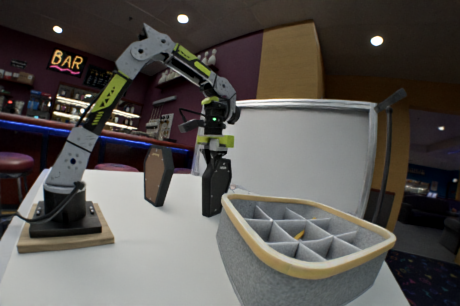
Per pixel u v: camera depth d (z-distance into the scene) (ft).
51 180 0.630
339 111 2.344
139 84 12.031
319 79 4.779
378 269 0.531
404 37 2.689
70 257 0.536
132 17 5.355
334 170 2.364
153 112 11.126
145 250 0.847
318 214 1.382
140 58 0.888
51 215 0.615
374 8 2.461
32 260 0.377
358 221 0.924
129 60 0.855
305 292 0.403
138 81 11.894
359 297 0.495
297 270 0.402
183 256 0.885
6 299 0.173
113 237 0.805
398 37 2.859
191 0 4.505
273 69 5.318
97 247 0.711
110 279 0.527
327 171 2.444
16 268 0.289
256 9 4.596
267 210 1.447
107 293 0.443
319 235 0.967
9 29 3.342
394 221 4.753
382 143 5.617
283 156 3.008
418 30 2.110
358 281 0.471
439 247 3.589
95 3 3.949
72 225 0.677
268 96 5.413
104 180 2.063
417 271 2.589
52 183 0.637
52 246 0.506
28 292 0.244
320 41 5.276
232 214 0.855
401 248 4.465
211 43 7.474
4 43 3.420
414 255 3.589
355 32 3.872
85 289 0.408
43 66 5.879
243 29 5.981
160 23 5.973
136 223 1.153
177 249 0.948
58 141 3.523
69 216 0.690
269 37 5.454
